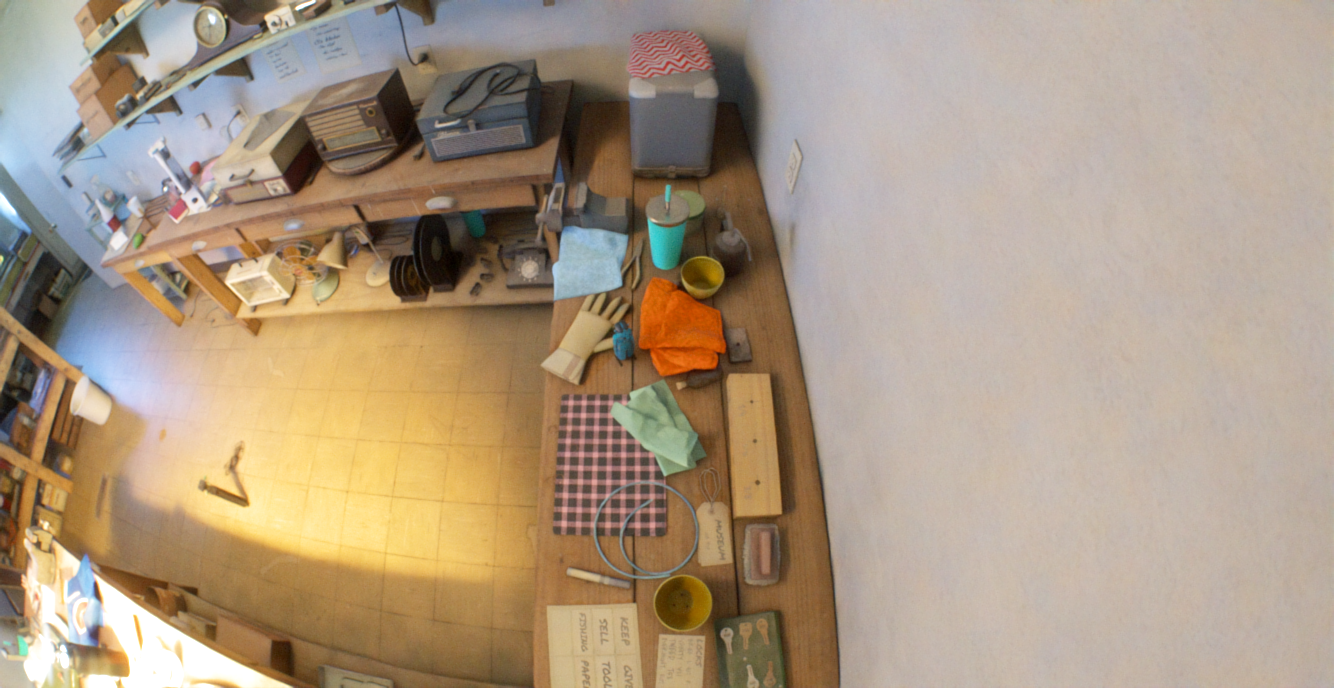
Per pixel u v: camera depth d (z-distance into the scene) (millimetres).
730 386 956
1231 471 119
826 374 881
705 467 907
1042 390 320
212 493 1274
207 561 1318
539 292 1812
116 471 1440
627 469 901
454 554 1477
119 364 1812
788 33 936
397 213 1308
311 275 1695
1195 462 151
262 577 1334
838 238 798
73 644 301
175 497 1442
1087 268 261
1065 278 288
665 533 837
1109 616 197
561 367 991
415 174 1227
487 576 1445
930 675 424
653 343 970
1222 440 130
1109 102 204
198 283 1495
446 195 1267
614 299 1095
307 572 1378
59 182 1102
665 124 1155
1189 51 114
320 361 1867
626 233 1212
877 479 651
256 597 1285
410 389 1807
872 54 575
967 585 397
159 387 1748
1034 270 327
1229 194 117
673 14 1285
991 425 393
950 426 469
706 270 1114
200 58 871
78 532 1170
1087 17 194
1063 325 293
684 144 1215
